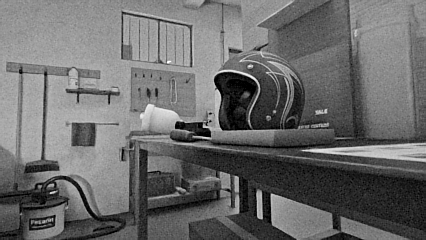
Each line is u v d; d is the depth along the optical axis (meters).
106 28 2.654
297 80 0.652
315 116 0.777
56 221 2.030
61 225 2.082
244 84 0.793
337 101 0.708
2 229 2.136
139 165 1.045
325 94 0.745
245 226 0.962
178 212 2.584
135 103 2.720
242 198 1.273
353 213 0.814
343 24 0.695
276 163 0.275
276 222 2.255
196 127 0.730
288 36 0.890
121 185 2.607
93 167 2.497
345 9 0.691
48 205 1.975
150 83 2.814
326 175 0.216
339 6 0.708
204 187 2.627
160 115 1.061
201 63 3.157
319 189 0.223
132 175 2.582
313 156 0.209
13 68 2.239
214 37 3.276
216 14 3.318
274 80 0.613
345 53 0.688
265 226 0.959
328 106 0.735
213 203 2.890
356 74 0.813
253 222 1.003
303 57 0.825
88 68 2.543
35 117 2.304
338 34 0.709
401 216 0.164
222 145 0.402
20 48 2.291
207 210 2.635
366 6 0.788
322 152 0.244
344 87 0.689
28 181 2.244
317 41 0.775
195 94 3.067
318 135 0.363
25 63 2.284
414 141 0.429
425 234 0.638
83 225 2.260
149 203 2.726
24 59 2.298
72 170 2.410
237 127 0.778
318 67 0.770
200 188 2.607
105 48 2.634
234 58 0.670
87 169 2.471
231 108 0.785
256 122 0.612
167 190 2.511
